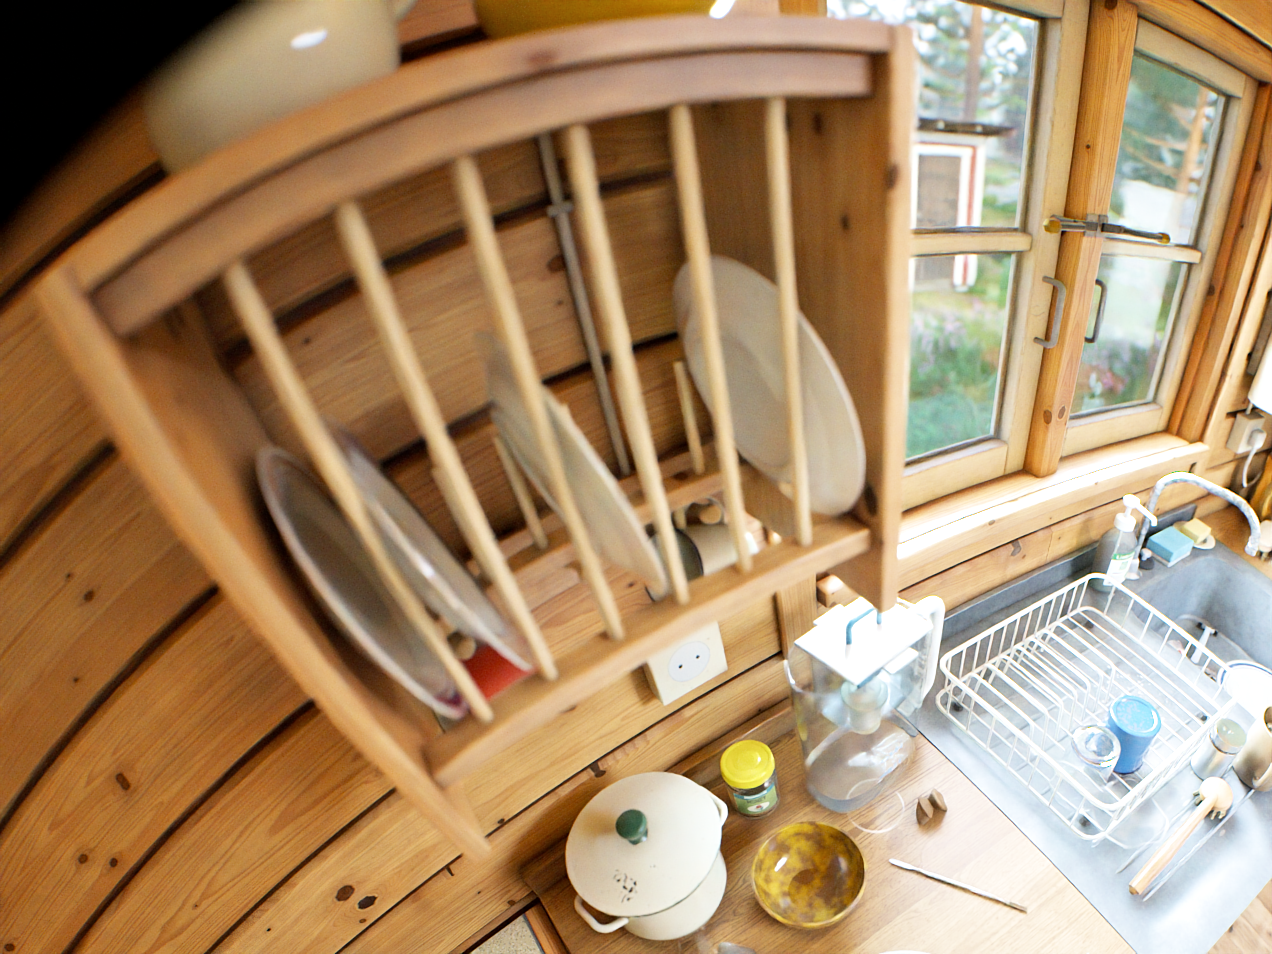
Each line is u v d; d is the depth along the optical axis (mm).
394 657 289
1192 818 758
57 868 268
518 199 215
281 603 182
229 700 338
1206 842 798
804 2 152
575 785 706
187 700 307
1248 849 787
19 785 207
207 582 266
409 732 320
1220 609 1151
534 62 73
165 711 296
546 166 201
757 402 328
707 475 434
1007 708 891
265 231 74
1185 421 884
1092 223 445
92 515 165
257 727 373
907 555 722
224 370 167
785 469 371
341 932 590
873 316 257
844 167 186
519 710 333
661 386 404
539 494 417
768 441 361
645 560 309
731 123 193
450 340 272
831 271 250
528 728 343
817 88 130
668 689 649
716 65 106
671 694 657
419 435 313
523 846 716
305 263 163
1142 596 1031
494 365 221
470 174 108
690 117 201
